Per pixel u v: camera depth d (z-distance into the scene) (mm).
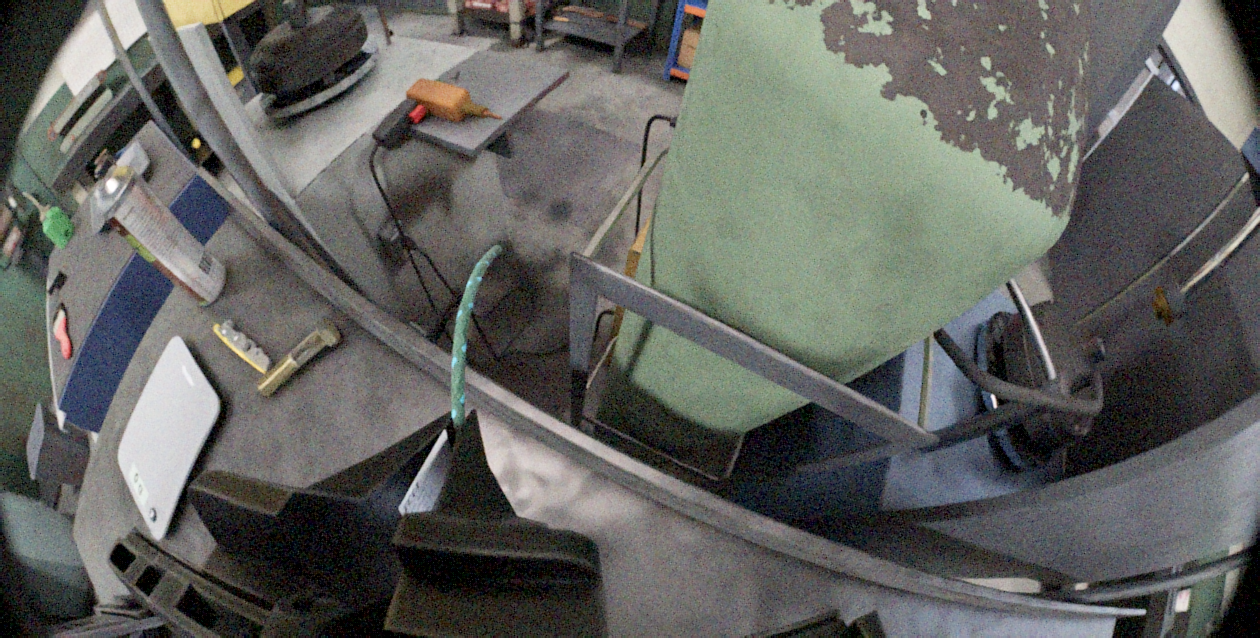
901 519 343
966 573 532
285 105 559
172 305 322
